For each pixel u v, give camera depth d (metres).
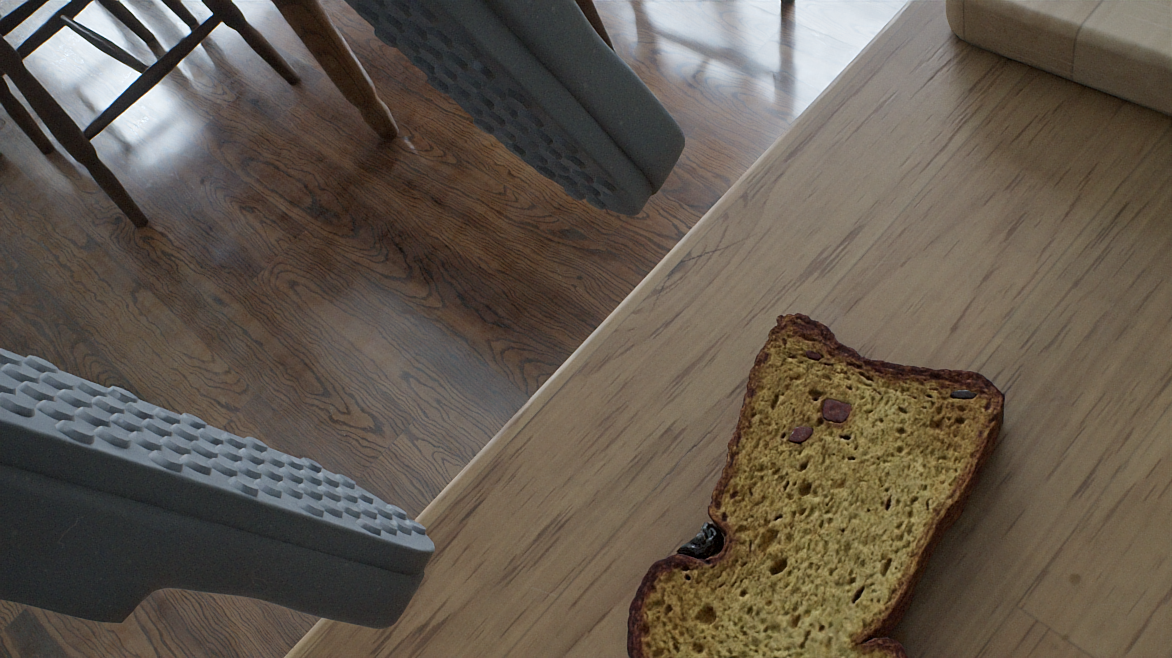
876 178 0.271
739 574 0.218
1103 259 0.242
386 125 1.721
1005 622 0.209
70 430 0.082
